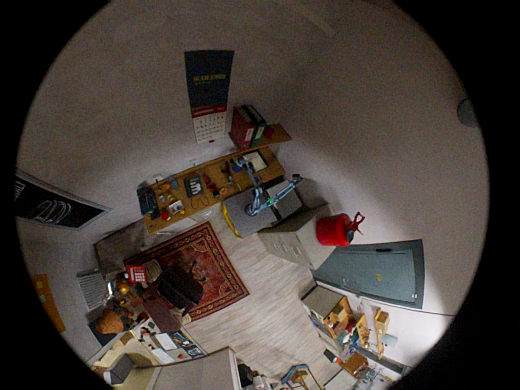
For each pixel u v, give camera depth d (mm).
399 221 556
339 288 1433
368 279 902
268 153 1779
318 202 1411
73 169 311
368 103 502
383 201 673
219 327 1389
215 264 1840
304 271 2154
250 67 579
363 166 762
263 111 1087
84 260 746
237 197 1389
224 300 1631
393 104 350
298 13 216
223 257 1918
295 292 1949
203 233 1975
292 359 1214
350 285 1199
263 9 202
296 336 1526
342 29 261
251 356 1184
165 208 1165
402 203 516
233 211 1323
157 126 648
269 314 1680
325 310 1283
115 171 663
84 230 742
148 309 763
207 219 2081
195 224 1995
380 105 434
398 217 562
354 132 715
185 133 871
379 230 750
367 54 282
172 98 540
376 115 497
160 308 826
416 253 392
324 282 1795
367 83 423
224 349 1148
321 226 1002
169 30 180
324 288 1807
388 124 449
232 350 1177
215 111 826
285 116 1285
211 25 240
